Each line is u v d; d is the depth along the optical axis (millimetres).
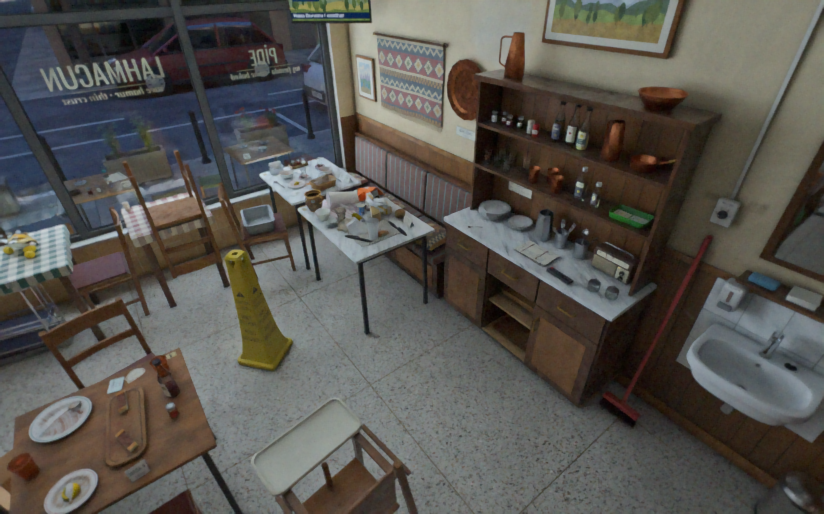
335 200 3424
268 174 4108
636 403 2767
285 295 3742
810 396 1828
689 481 2345
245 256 2688
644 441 2545
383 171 4342
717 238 2078
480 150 2936
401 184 4139
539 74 2562
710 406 2424
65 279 2954
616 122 2115
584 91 2224
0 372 3064
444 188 3618
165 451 1743
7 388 2944
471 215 3112
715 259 2120
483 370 3013
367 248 2990
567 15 2265
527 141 2518
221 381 2967
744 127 1832
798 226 1781
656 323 2517
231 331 3378
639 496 2283
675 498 2271
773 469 2258
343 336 3313
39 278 2818
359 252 2949
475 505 2257
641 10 1971
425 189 3862
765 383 2011
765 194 1856
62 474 1669
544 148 2696
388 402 2802
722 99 1860
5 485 2224
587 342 2384
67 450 1753
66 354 3200
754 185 1877
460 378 2957
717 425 2431
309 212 3449
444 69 3216
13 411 2788
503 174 2795
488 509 2239
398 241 3061
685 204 2143
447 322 3427
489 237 2854
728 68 1804
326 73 4243
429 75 3353
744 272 1996
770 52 1677
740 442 2355
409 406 2774
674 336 2452
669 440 2548
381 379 2960
